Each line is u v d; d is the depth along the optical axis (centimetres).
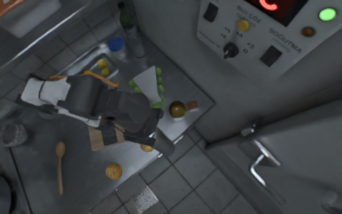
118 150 75.5
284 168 46.0
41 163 76.5
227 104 70.2
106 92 32.6
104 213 136.7
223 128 93.9
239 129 75.2
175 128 76.7
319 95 30.1
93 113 32.9
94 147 76.0
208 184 137.7
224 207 128.1
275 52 25.6
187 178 142.1
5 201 67.3
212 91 74.5
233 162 92.8
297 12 18.9
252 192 102.8
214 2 30.1
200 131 149.4
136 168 71.4
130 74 91.1
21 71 74.0
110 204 139.6
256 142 48.6
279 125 40.2
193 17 50.2
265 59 27.3
